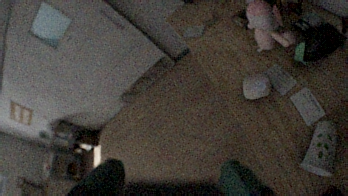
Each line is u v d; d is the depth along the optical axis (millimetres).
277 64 345
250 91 328
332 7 226
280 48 352
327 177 166
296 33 324
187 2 803
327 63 237
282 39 291
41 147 2416
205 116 1310
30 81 1290
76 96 1801
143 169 1520
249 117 353
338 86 205
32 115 1705
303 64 290
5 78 1042
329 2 225
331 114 206
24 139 2056
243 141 1004
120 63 1612
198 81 1526
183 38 686
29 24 805
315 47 216
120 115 2286
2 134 1616
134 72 1784
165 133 1531
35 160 2108
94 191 61
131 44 1467
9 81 1105
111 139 2199
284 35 321
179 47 1733
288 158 249
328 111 213
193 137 1301
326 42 185
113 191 85
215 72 483
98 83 1725
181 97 1590
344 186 129
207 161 1122
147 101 1954
